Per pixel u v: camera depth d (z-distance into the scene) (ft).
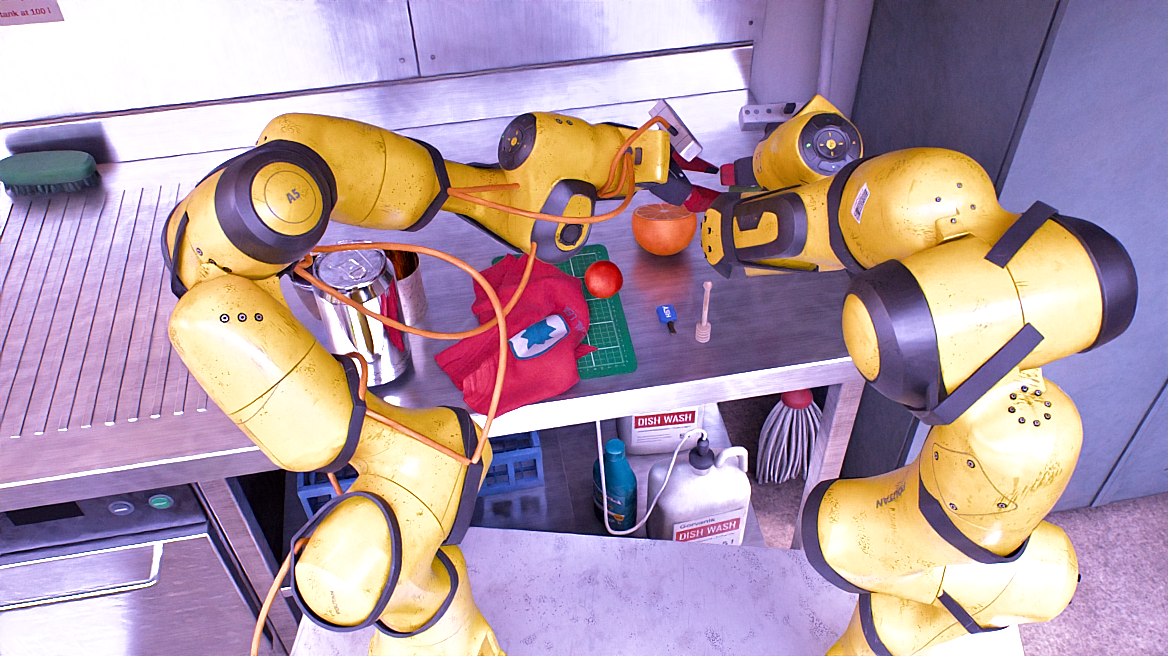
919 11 5.271
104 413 4.332
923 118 5.400
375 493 3.150
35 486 4.099
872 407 6.717
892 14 5.589
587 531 6.652
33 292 4.862
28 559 4.676
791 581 4.342
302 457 3.035
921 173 2.528
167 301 4.818
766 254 3.225
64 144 5.469
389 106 5.676
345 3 5.230
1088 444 6.591
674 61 5.810
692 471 6.031
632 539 4.501
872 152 6.128
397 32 5.402
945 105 5.138
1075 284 2.317
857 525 3.066
